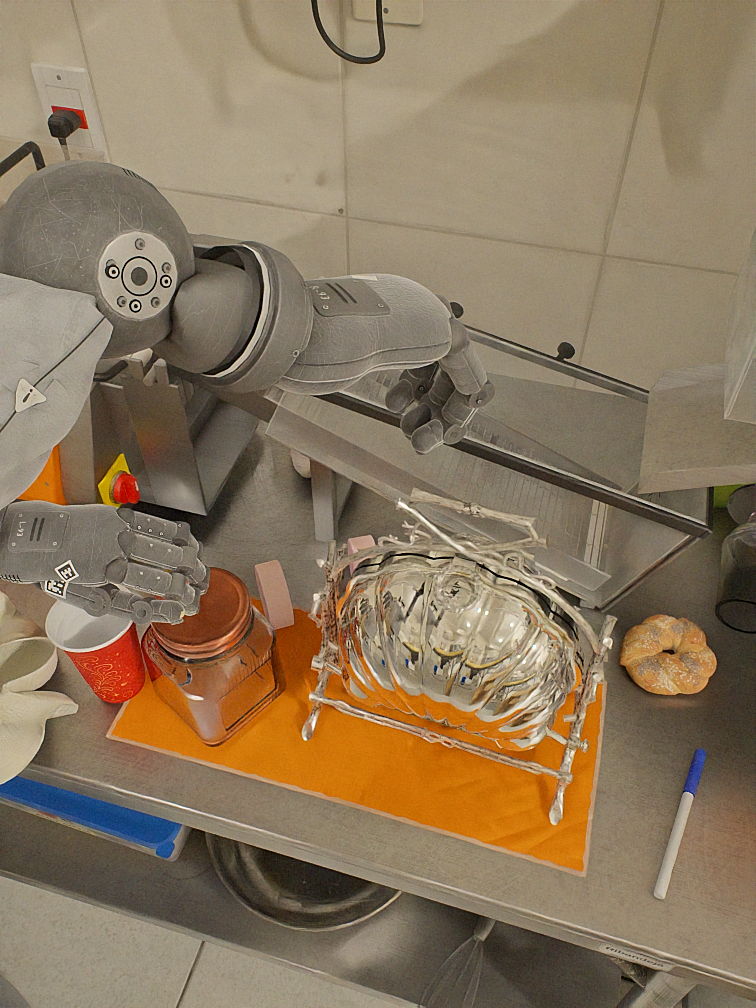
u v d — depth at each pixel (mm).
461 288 1117
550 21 866
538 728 698
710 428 792
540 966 1181
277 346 354
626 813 755
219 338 333
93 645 827
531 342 1147
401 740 799
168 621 639
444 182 1019
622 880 717
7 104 1113
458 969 1177
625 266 1031
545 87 911
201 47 986
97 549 631
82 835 1300
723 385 827
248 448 1071
